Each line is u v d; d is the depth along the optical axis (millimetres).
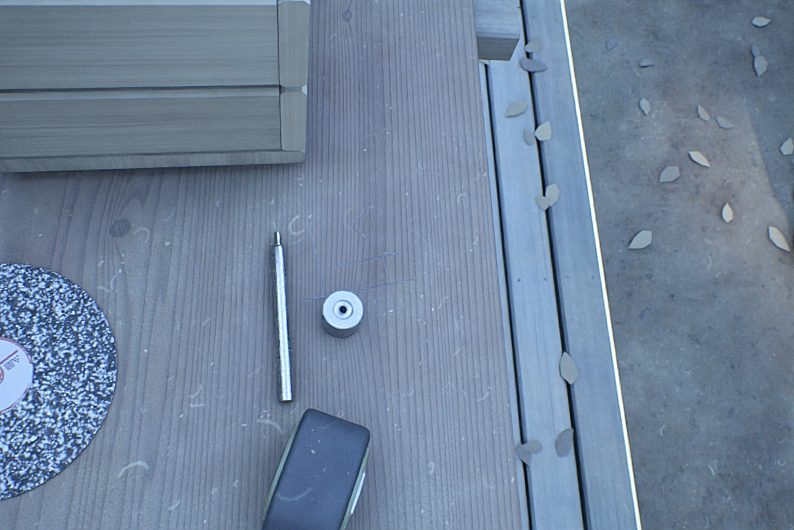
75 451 442
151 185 511
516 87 1522
